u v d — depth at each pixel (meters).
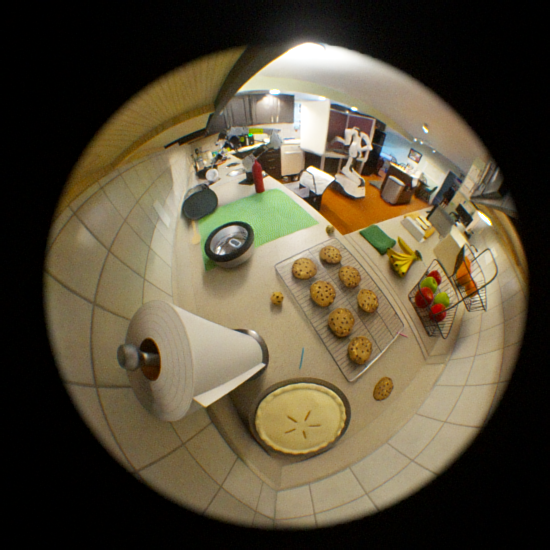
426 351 0.293
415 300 0.360
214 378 0.094
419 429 0.084
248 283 0.423
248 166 0.655
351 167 1.849
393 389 0.260
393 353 0.312
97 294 0.064
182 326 0.084
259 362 0.288
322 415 0.217
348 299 0.395
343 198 2.219
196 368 0.074
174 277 0.324
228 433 0.163
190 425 0.116
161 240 0.308
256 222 0.546
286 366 0.319
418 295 0.343
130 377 0.056
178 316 0.087
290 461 0.175
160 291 0.247
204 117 0.155
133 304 0.145
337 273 0.434
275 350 0.338
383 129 1.514
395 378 0.275
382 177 3.330
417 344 0.311
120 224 0.125
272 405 0.240
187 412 0.056
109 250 0.098
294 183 1.890
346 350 0.331
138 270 0.181
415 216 0.621
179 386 0.064
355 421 0.231
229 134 0.429
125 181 0.110
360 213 2.013
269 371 0.314
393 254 0.420
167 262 0.320
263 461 0.148
